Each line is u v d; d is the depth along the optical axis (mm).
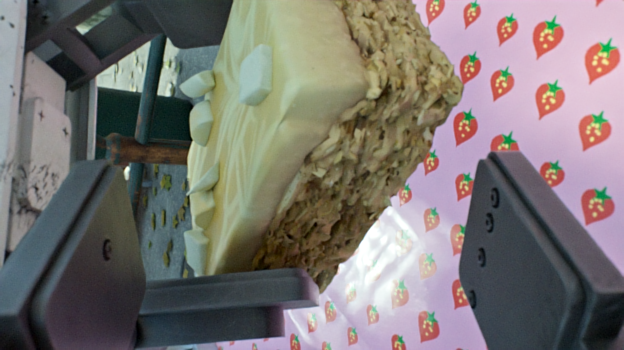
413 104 104
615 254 347
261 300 112
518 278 82
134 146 1214
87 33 164
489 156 98
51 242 73
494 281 92
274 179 109
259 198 112
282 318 125
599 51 361
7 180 117
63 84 159
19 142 135
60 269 70
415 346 501
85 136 165
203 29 157
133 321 100
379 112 104
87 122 168
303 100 96
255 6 120
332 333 616
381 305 544
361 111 101
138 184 1270
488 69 440
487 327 96
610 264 69
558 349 71
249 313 119
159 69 1166
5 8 126
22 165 133
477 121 448
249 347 797
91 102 163
